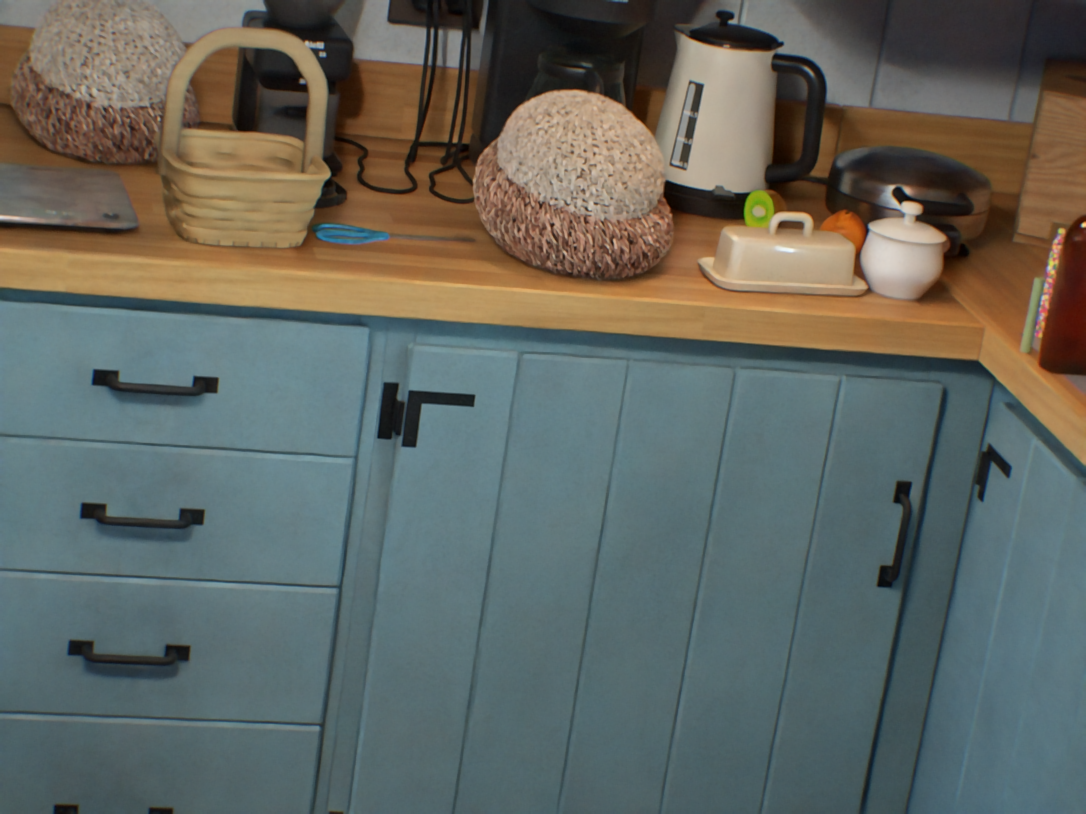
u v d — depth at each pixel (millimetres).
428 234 3150
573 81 3277
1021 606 3019
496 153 3127
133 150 3220
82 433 2983
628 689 3218
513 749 3218
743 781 3291
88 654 3047
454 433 3063
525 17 3371
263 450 3030
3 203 2966
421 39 3536
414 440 3056
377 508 3101
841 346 3088
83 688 3089
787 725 3275
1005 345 3051
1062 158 3438
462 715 3190
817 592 3219
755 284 3099
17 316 2923
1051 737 2916
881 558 3219
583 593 3163
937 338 3106
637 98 3594
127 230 2998
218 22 3479
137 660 3054
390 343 3034
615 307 3020
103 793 3139
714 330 3052
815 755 3297
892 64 3667
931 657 3303
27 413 2963
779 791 3305
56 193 3032
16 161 3202
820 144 3664
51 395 2961
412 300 2974
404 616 3131
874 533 3206
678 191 3409
